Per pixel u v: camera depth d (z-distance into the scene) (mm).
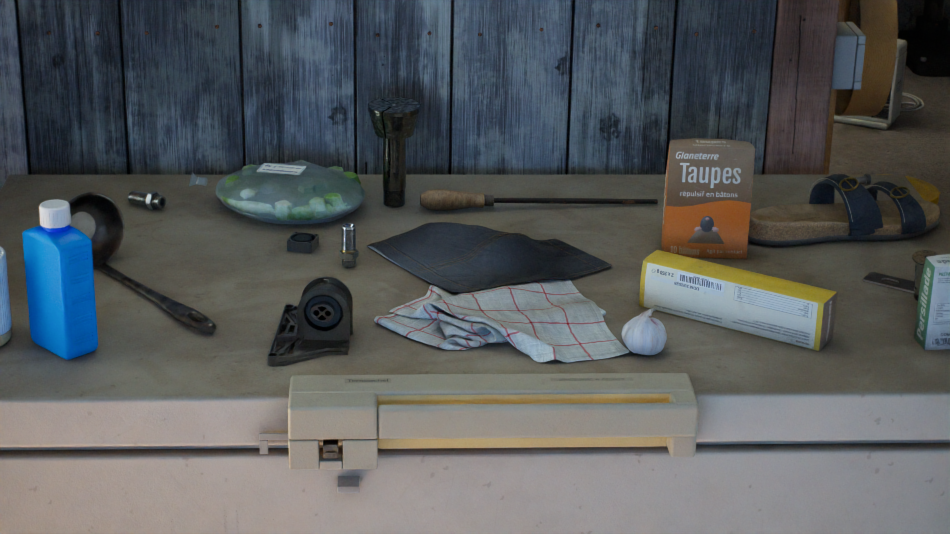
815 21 2691
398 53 2683
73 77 2673
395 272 2324
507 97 2716
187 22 2649
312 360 2083
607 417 1975
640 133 2750
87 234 2336
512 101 2719
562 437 1984
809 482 2077
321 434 1966
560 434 1980
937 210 2482
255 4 2644
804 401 2032
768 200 2589
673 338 2156
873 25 4435
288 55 2676
